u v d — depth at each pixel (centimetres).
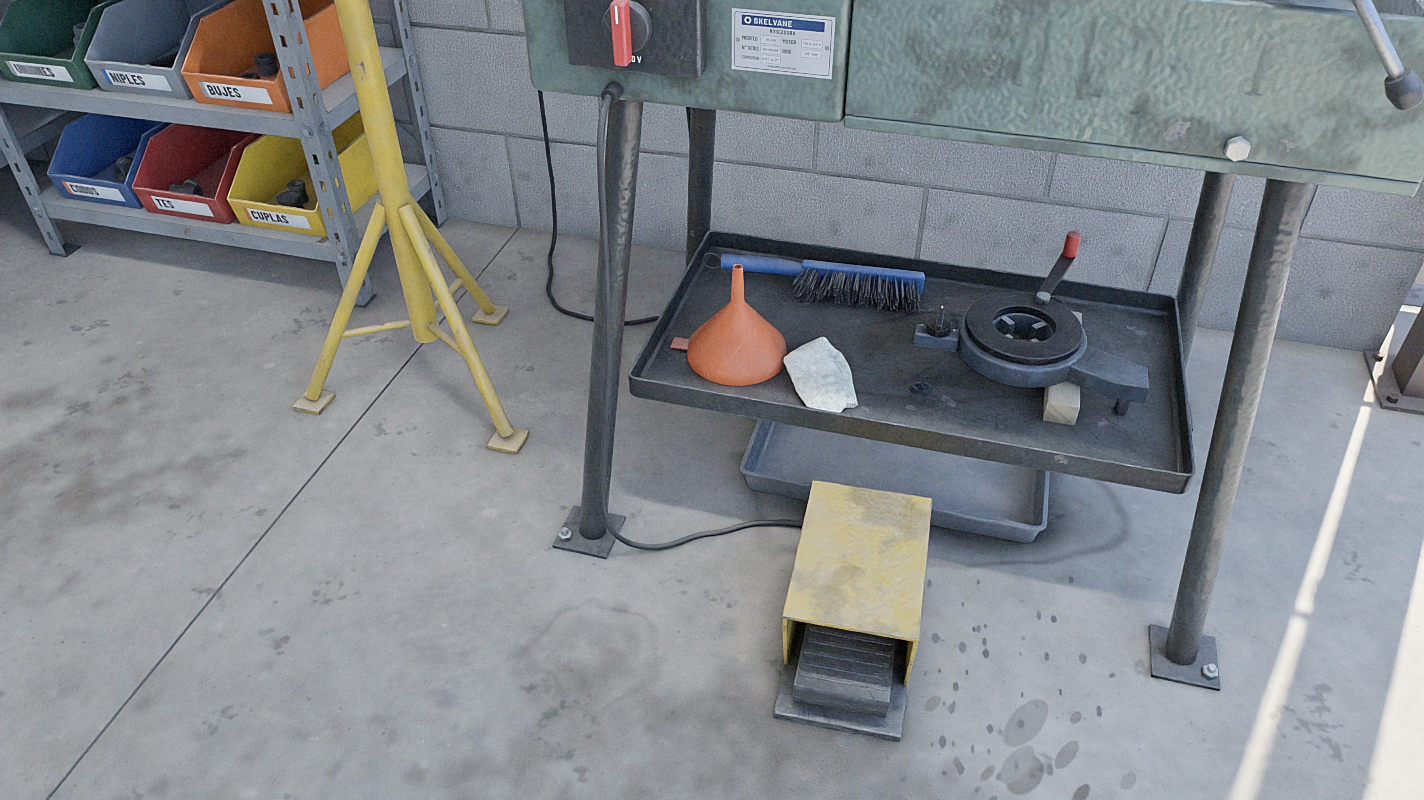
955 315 145.9
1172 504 146.9
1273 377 169.0
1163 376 134.7
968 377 135.0
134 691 124.6
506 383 169.9
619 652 128.4
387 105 138.1
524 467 154.4
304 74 160.0
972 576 137.2
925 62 95.3
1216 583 135.6
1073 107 94.0
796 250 156.5
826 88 99.6
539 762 116.8
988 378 134.8
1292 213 95.4
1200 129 92.0
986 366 128.7
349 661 127.7
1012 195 175.0
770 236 193.4
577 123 189.7
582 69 105.7
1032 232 177.8
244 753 117.8
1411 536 141.5
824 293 147.1
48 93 177.2
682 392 129.9
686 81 103.3
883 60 96.3
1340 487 149.1
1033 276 147.9
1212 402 164.2
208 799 113.4
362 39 131.1
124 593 136.3
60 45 189.7
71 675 126.2
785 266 151.4
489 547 142.1
